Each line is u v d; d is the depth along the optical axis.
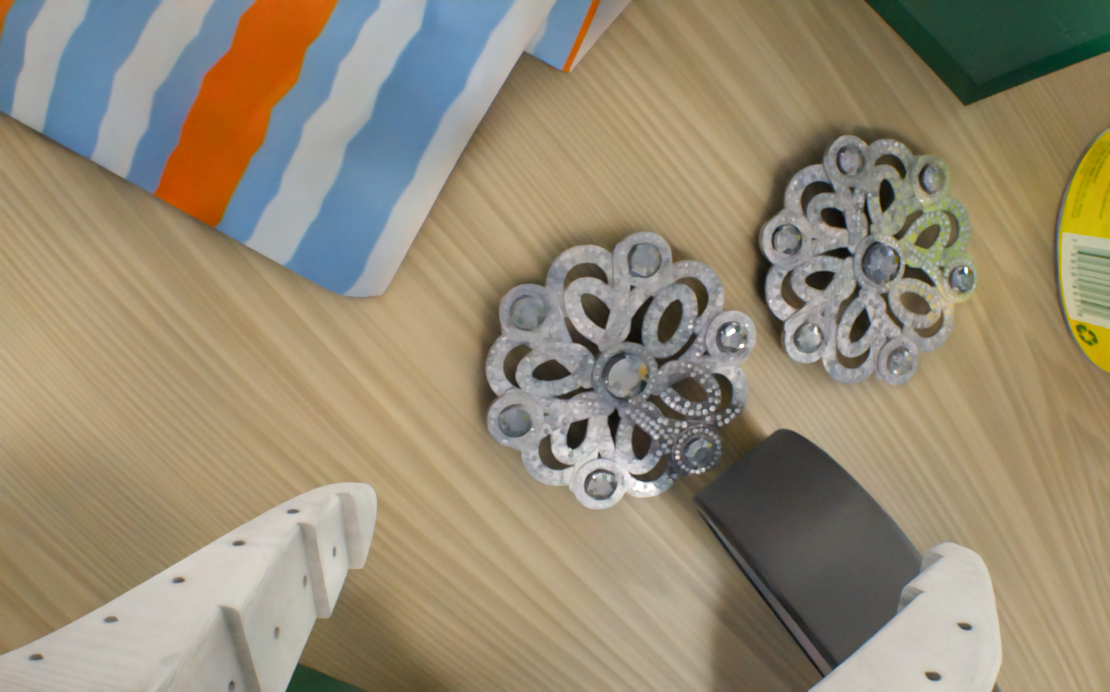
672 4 0.165
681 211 0.175
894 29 0.175
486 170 0.166
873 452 0.198
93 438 0.161
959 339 0.196
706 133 0.173
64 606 0.167
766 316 0.184
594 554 0.189
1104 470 0.218
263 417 0.168
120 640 0.068
